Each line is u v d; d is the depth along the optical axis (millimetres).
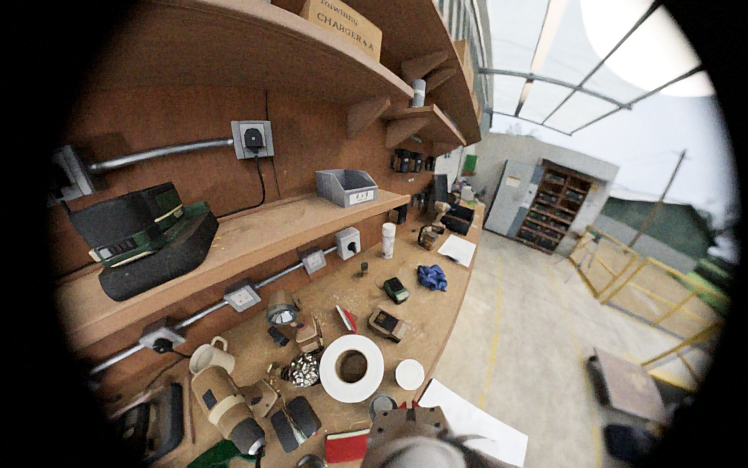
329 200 331
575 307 1001
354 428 139
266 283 324
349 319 397
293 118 260
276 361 229
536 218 2260
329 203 313
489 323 1081
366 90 253
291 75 155
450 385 637
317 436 109
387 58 354
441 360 817
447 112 921
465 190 2310
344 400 152
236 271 113
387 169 650
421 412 78
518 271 1781
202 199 161
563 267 1802
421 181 1005
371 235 749
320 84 207
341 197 284
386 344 340
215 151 155
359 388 176
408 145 706
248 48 66
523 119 2025
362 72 179
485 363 746
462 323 1114
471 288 1522
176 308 119
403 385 198
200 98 89
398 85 231
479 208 1780
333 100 300
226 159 180
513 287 1493
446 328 392
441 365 780
